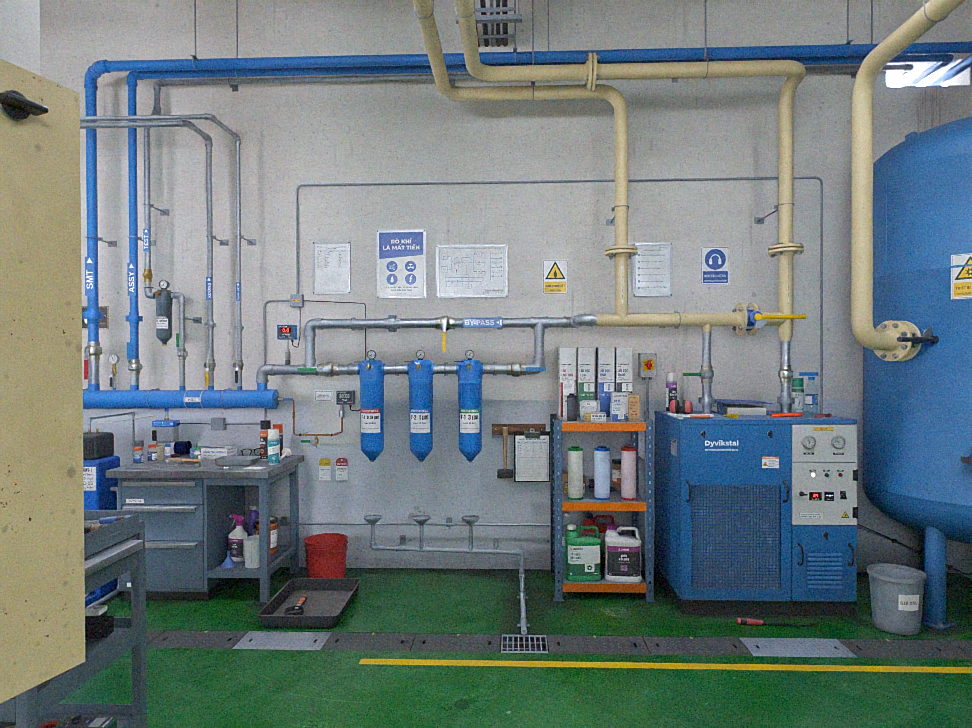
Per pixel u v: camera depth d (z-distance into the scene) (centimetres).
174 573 356.9
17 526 63.5
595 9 406.3
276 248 415.7
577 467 360.3
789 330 360.7
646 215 406.4
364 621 330.0
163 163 418.0
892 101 399.8
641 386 407.6
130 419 387.8
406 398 413.5
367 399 387.3
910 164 323.3
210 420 418.6
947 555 401.3
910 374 324.2
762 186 403.4
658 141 405.6
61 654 68.0
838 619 330.2
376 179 412.8
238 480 354.6
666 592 369.6
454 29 409.9
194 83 407.5
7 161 62.6
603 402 388.4
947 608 344.3
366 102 412.5
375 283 413.5
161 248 418.7
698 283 405.6
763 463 333.9
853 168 307.0
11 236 63.0
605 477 359.8
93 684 266.5
